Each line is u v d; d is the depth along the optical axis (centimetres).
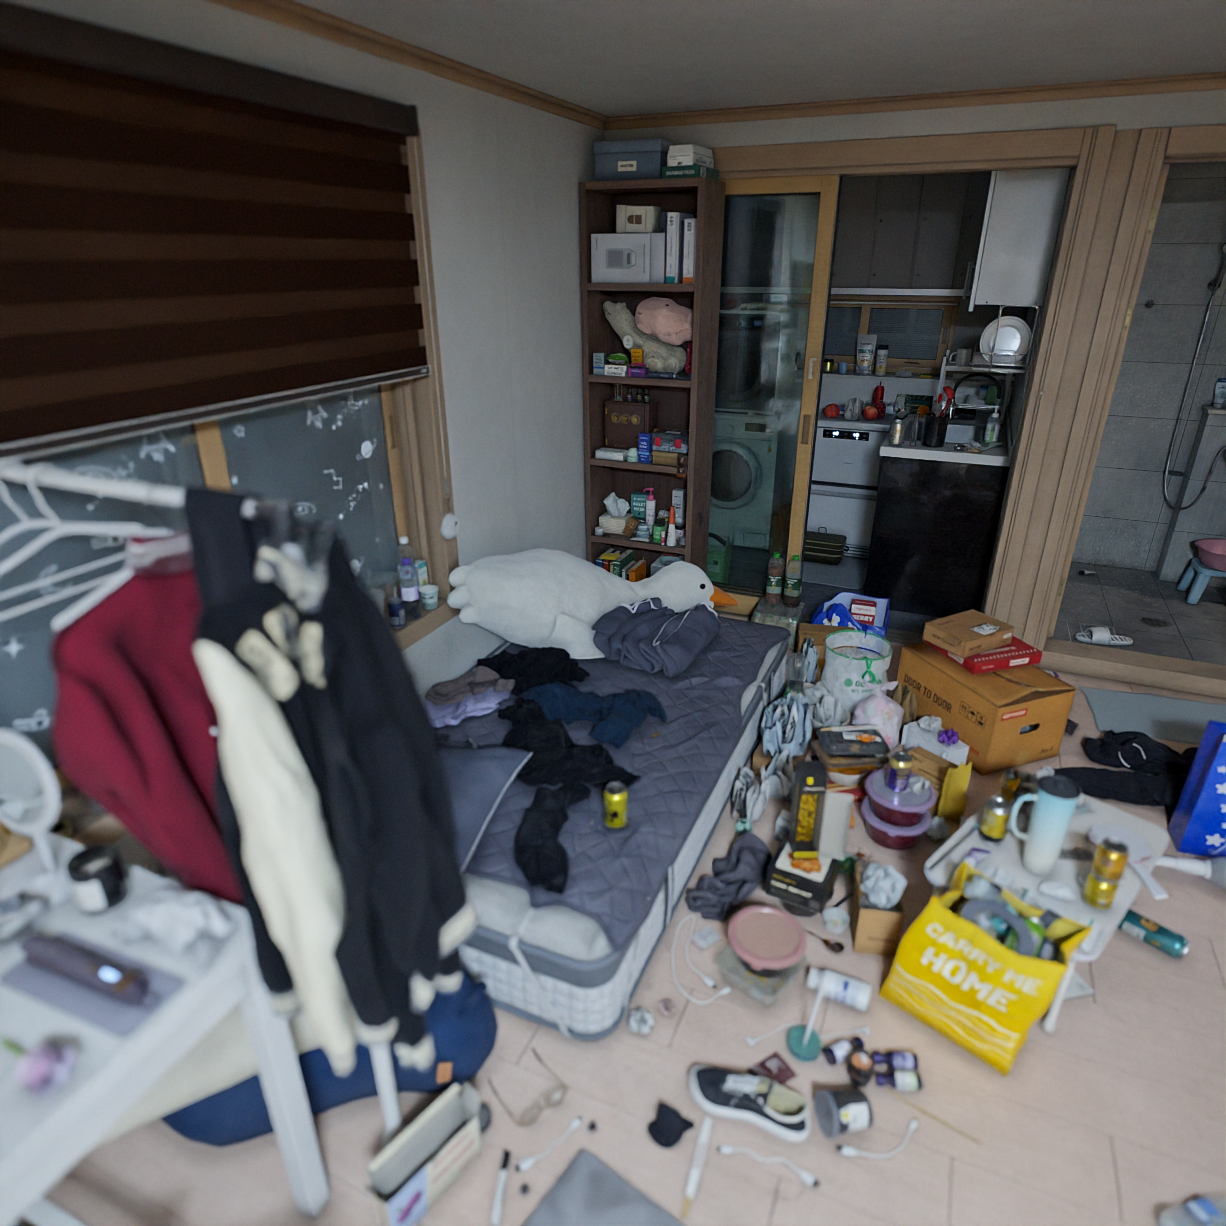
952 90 295.8
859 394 510.4
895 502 405.6
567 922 190.4
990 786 285.1
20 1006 114.2
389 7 197.2
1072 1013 199.3
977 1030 183.3
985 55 244.9
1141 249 296.5
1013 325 363.5
